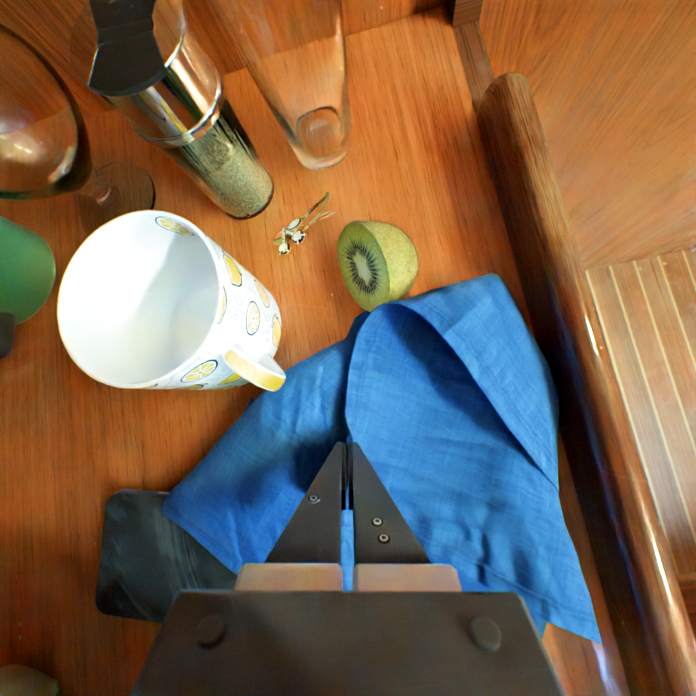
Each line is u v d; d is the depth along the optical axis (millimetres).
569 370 176
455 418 195
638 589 155
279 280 241
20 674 211
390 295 191
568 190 540
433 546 186
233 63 264
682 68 343
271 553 114
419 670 71
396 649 74
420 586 99
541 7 263
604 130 415
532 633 76
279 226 246
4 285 235
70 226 275
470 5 232
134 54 140
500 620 79
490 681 69
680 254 987
